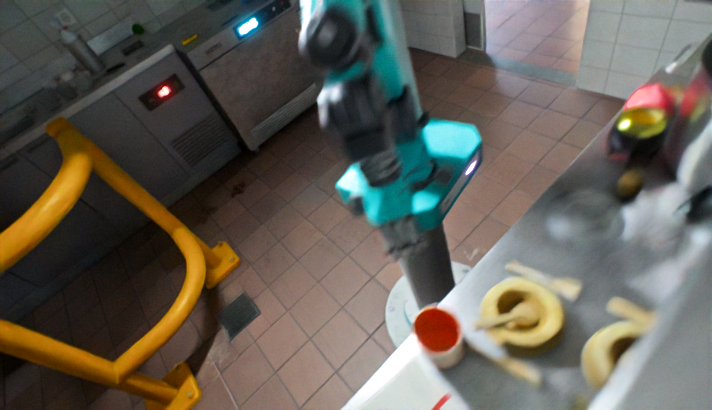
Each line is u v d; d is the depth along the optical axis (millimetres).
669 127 776
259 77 2423
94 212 2297
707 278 119
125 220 2439
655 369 109
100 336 2099
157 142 2344
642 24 1744
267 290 1951
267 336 1780
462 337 563
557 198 748
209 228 2403
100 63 2170
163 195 2524
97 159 1497
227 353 1788
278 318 1825
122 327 2092
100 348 2044
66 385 1954
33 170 2006
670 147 698
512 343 578
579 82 2175
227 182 2660
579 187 750
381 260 1858
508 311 628
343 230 2055
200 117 2442
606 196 719
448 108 2443
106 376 1397
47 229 1084
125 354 1461
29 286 2255
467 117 2333
